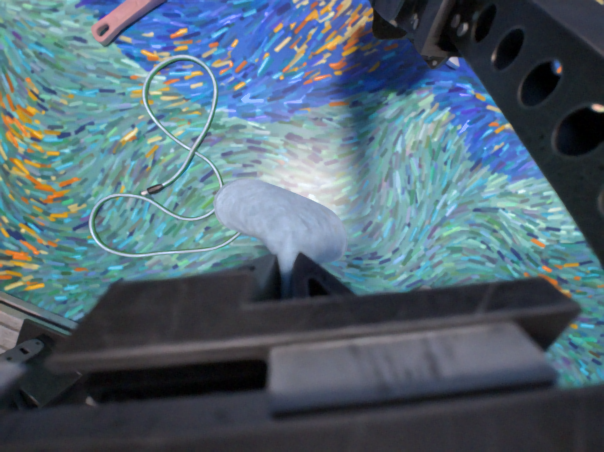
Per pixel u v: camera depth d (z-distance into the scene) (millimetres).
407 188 404
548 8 85
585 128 95
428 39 137
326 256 160
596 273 419
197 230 404
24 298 408
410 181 403
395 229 409
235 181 194
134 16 369
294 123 394
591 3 90
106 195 398
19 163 392
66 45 381
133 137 392
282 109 393
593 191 69
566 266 417
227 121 393
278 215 114
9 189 395
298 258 90
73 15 378
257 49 386
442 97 395
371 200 405
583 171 72
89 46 382
